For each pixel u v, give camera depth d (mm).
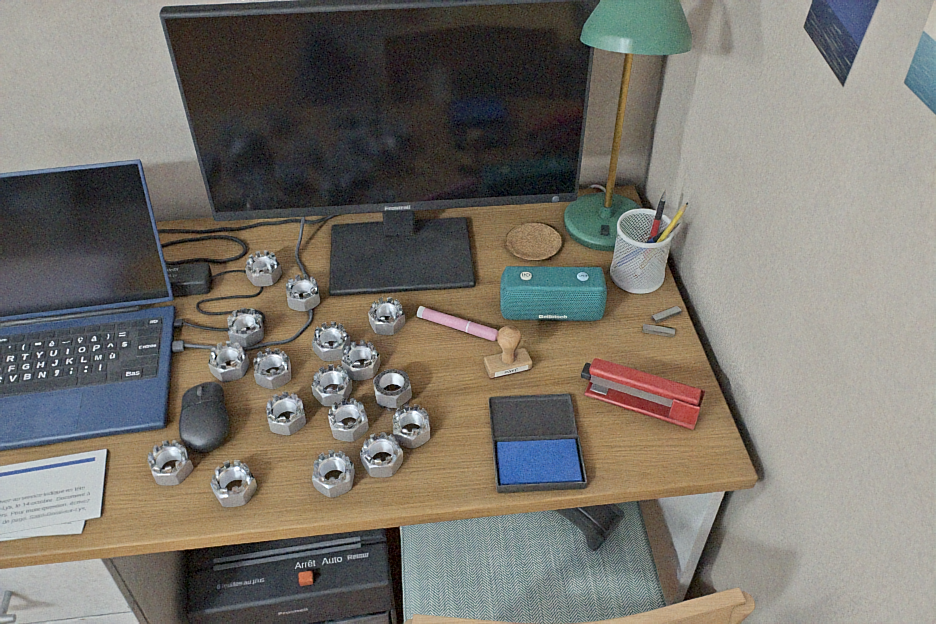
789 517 1035
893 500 809
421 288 1293
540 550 1310
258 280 1293
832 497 926
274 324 1252
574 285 1206
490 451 1093
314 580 1368
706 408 1140
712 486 1065
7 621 1055
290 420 1100
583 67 1134
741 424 1157
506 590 1264
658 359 1201
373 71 1113
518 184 1261
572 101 1170
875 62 777
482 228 1402
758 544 1135
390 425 1123
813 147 901
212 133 1158
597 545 1289
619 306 1275
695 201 1255
